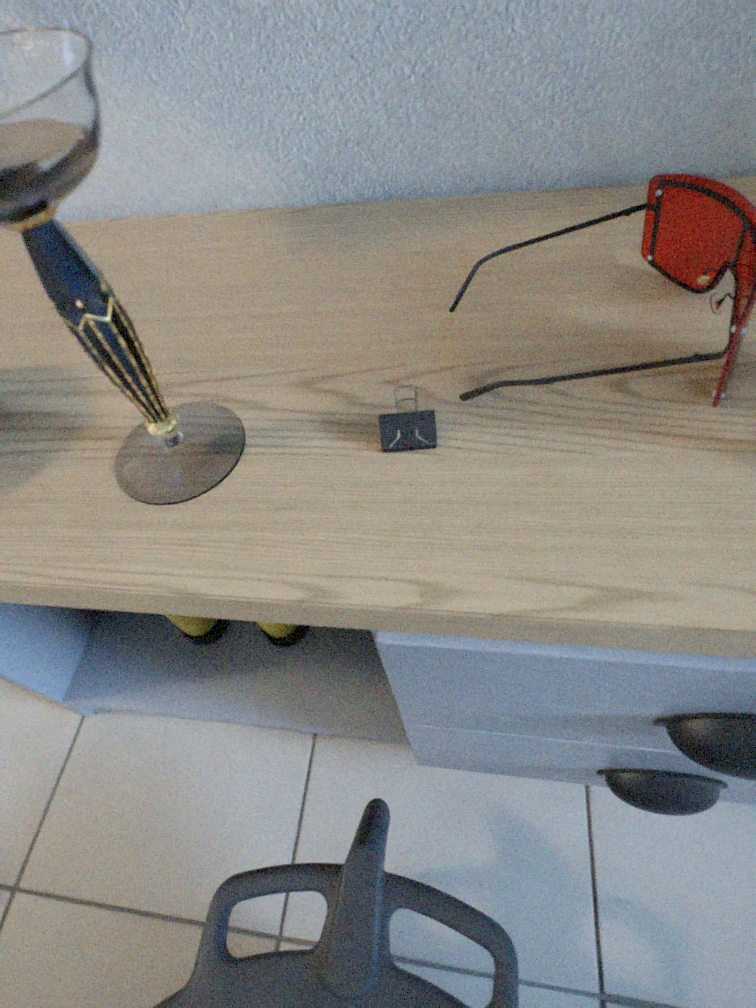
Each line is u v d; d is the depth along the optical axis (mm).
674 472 293
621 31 383
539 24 385
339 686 631
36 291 476
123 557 310
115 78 447
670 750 403
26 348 432
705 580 259
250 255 463
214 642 681
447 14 387
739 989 500
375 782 633
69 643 674
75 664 686
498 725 408
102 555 313
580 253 406
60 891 615
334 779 641
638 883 552
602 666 283
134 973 566
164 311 435
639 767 462
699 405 315
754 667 264
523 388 340
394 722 601
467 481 308
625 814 585
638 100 414
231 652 671
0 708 744
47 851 639
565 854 573
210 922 449
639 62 395
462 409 338
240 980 426
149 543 313
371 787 631
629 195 438
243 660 663
